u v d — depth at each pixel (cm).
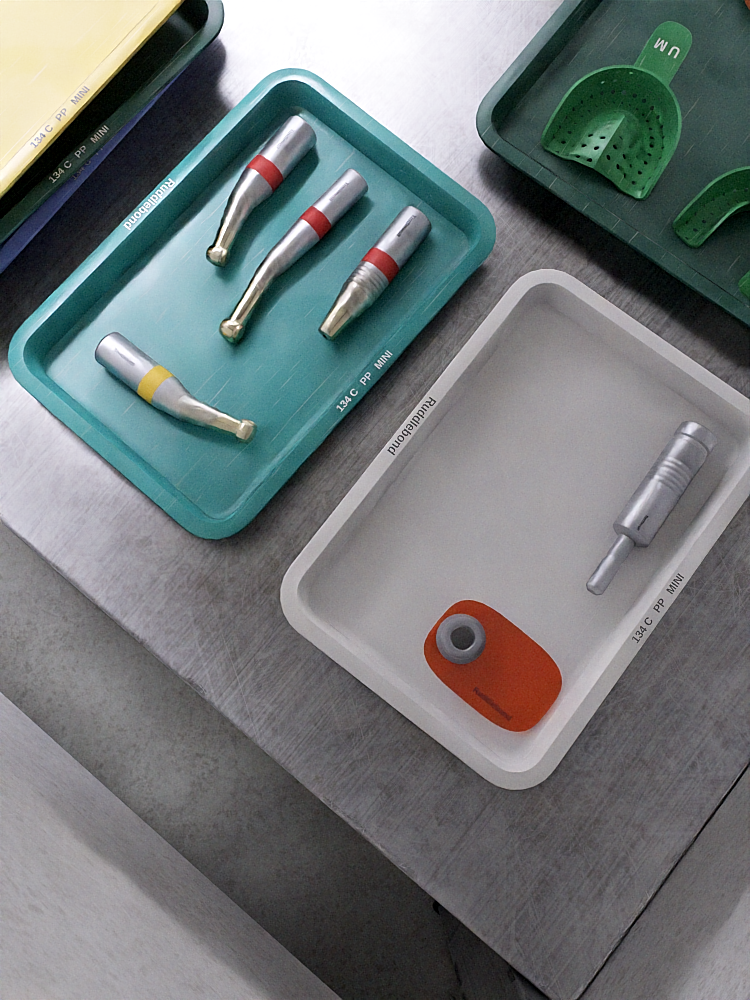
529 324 51.5
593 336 51.2
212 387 50.8
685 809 47.0
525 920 46.1
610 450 50.1
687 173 53.2
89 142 49.2
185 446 50.2
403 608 48.6
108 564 49.4
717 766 47.4
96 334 51.4
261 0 55.7
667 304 52.1
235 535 49.7
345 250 52.3
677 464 47.8
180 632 48.7
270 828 71.9
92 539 49.7
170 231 52.5
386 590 48.7
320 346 51.3
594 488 49.7
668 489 47.6
